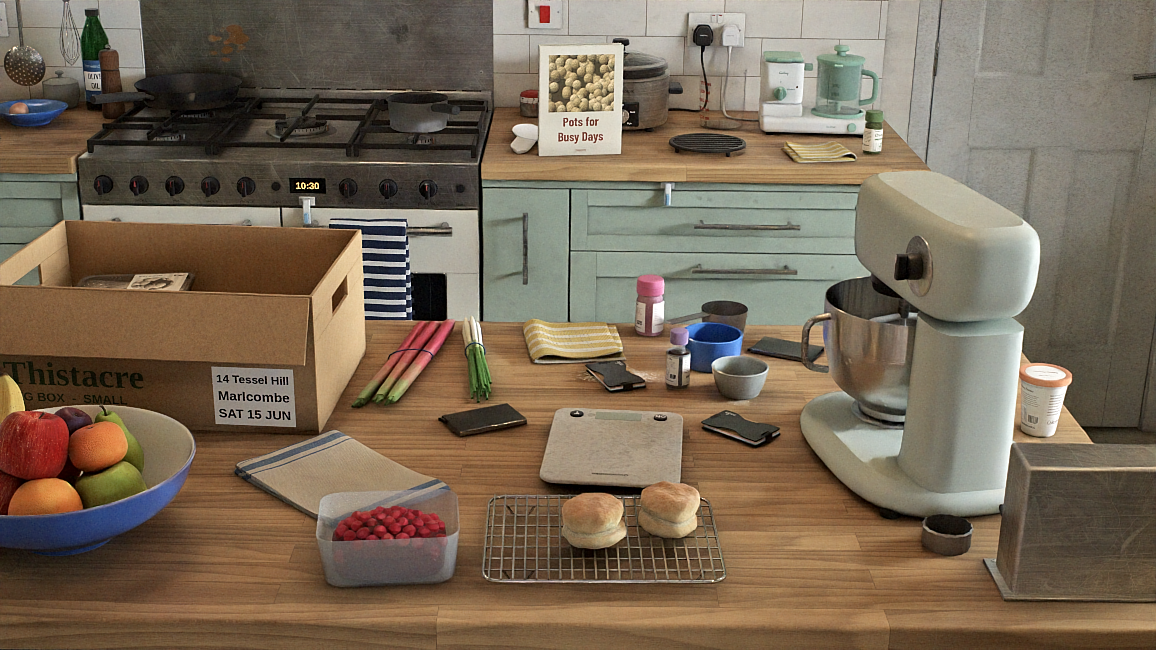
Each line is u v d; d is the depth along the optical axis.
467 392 2.066
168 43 3.829
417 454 1.873
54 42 3.821
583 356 2.177
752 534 1.686
